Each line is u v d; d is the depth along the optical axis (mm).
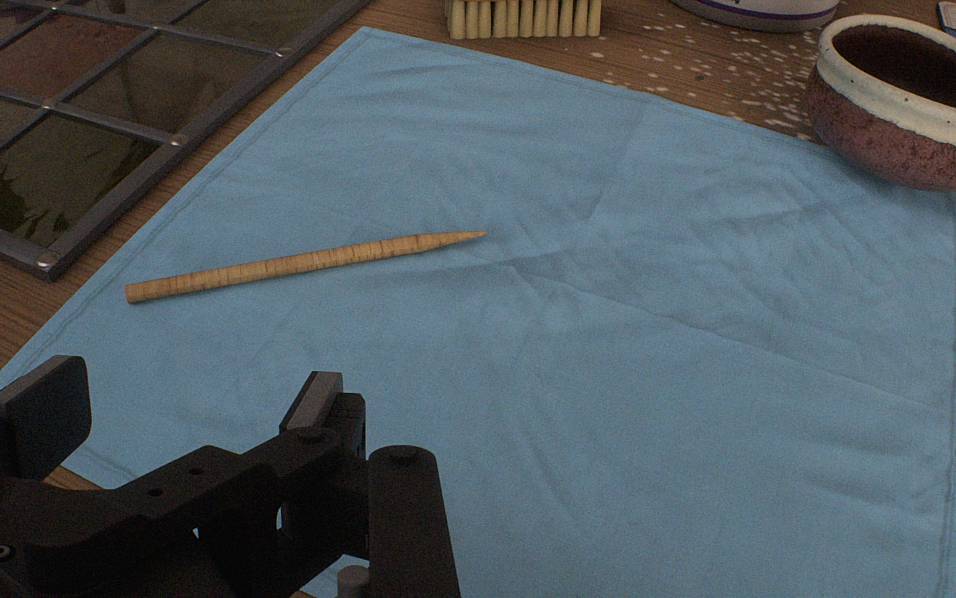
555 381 331
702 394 328
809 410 324
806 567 276
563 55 512
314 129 446
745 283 373
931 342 352
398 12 546
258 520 136
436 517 131
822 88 416
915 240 401
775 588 270
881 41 458
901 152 388
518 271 373
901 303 368
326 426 176
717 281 374
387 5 553
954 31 580
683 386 331
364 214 396
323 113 457
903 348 349
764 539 284
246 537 135
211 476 129
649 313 358
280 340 341
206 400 318
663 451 310
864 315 362
